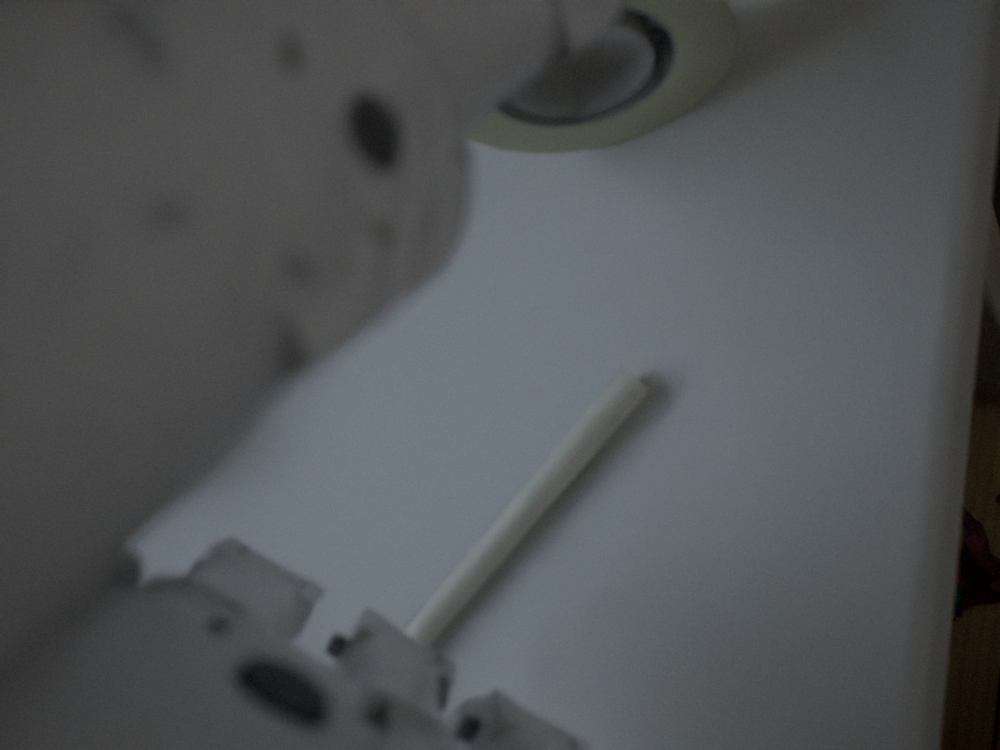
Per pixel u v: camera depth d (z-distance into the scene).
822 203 0.141
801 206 0.143
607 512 0.155
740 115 0.152
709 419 0.146
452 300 0.187
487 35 0.053
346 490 0.197
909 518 0.125
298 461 0.209
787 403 0.139
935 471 0.125
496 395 0.175
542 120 0.158
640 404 0.155
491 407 0.175
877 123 0.138
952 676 0.759
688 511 0.146
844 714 0.126
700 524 0.144
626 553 0.152
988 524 0.762
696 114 0.158
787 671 0.132
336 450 0.201
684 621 0.143
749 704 0.135
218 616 0.066
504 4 0.055
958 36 0.132
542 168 0.178
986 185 0.139
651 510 0.150
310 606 0.095
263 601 0.082
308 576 0.200
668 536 0.147
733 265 0.148
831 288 0.138
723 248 0.150
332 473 0.201
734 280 0.148
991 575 0.721
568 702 0.154
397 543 0.185
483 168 0.188
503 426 0.173
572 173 0.173
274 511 0.211
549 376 0.168
